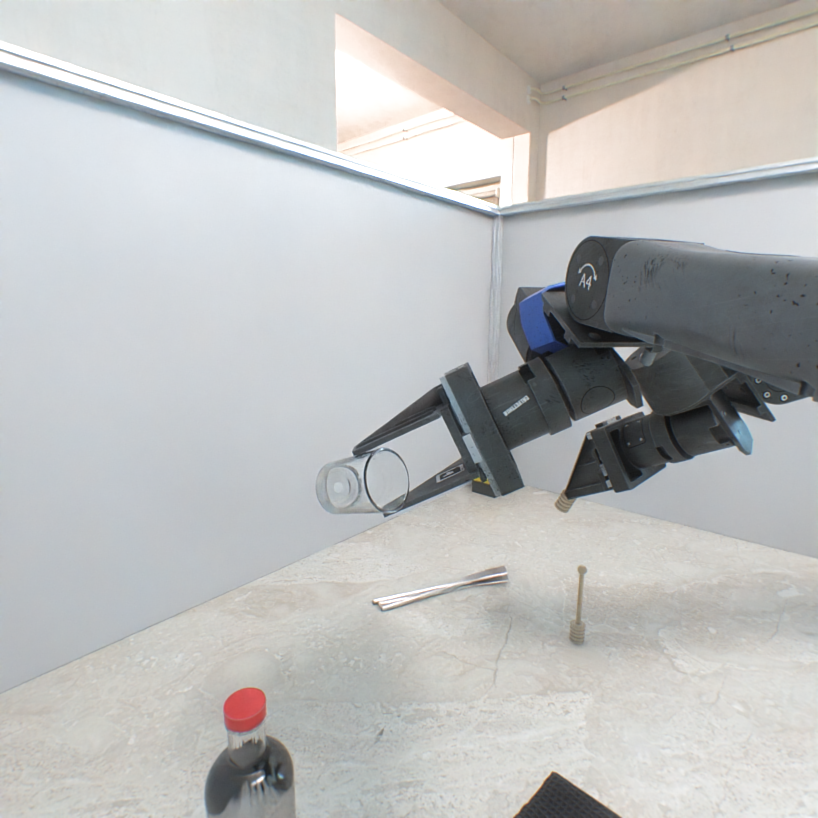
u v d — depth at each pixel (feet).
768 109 6.687
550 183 8.868
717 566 2.751
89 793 1.410
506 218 3.900
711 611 2.325
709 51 7.043
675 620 2.256
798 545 2.890
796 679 1.882
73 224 1.786
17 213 1.659
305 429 2.731
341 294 2.812
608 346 1.080
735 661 1.983
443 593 2.473
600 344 1.073
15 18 3.270
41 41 3.391
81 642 1.972
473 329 3.889
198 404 2.239
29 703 1.737
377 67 6.401
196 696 1.783
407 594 2.430
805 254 2.704
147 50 3.904
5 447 1.710
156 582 2.182
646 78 7.624
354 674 1.907
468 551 2.932
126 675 1.882
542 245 3.728
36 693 1.784
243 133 2.176
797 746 1.584
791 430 2.845
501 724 1.673
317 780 1.462
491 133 8.719
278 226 2.445
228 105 4.467
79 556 1.931
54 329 1.780
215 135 2.146
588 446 1.891
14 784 1.432
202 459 2.285
